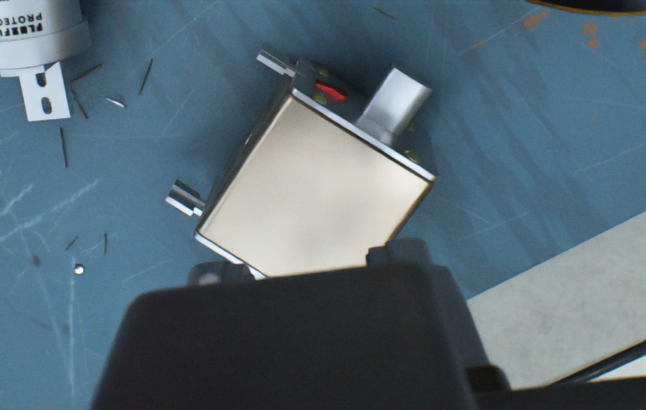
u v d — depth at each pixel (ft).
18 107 0.805
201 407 0.209
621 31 0.715
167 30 0.768
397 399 0.200
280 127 0.670
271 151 0.676
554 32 0.723
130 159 0.802
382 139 0.672
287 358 0.223
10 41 0.685
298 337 0.232
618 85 0.726
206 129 0.785
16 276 0.847
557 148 0.745
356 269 0.265
